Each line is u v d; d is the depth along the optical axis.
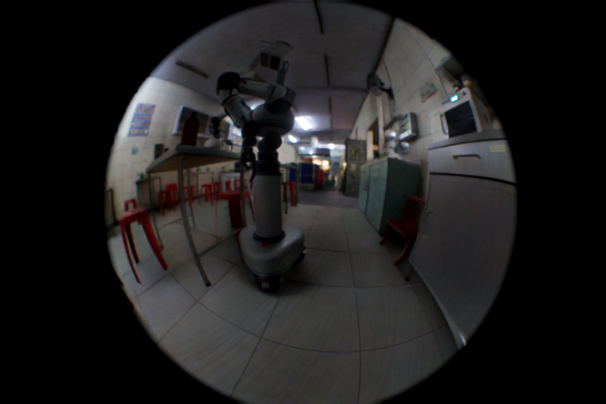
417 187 1.069
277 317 0.429
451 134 0.347
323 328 0.386
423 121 0.806
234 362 0.148
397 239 1.204
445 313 0.176
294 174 4.964
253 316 0.407
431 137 0.754
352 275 0.738
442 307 0.213
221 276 0.605
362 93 2.526
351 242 1.183
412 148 1.144
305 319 0.434
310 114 4.668
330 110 4.043
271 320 0.407
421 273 0.461
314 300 0.550
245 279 0.636
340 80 2.253
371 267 0.803
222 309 0.387
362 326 0.374
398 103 1.209
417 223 1.079
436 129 0.645
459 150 0.234
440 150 0.361
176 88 0.876
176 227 1.047
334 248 1.077
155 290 0.223
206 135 2.538
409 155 1.236
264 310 0.455
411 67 0.537
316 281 0.693
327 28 0.583
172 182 1.909
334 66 1.721
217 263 0.710
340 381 0.123
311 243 1.152
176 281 0.399
